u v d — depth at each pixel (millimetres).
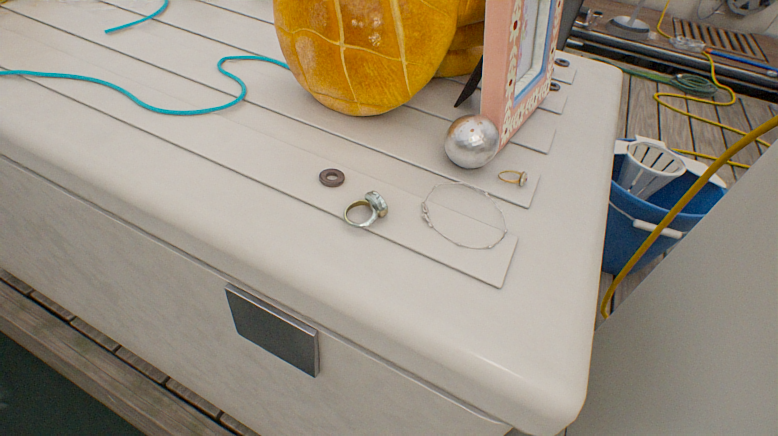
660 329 334
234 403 579
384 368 268
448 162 329
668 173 908
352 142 340
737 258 275
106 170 289
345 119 360
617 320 429
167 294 393
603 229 302
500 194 306
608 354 414
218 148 310
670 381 290
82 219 369
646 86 1906
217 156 303
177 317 429
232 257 263
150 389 709
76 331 771
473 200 302
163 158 300
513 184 317
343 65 321
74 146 301
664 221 628
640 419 307
